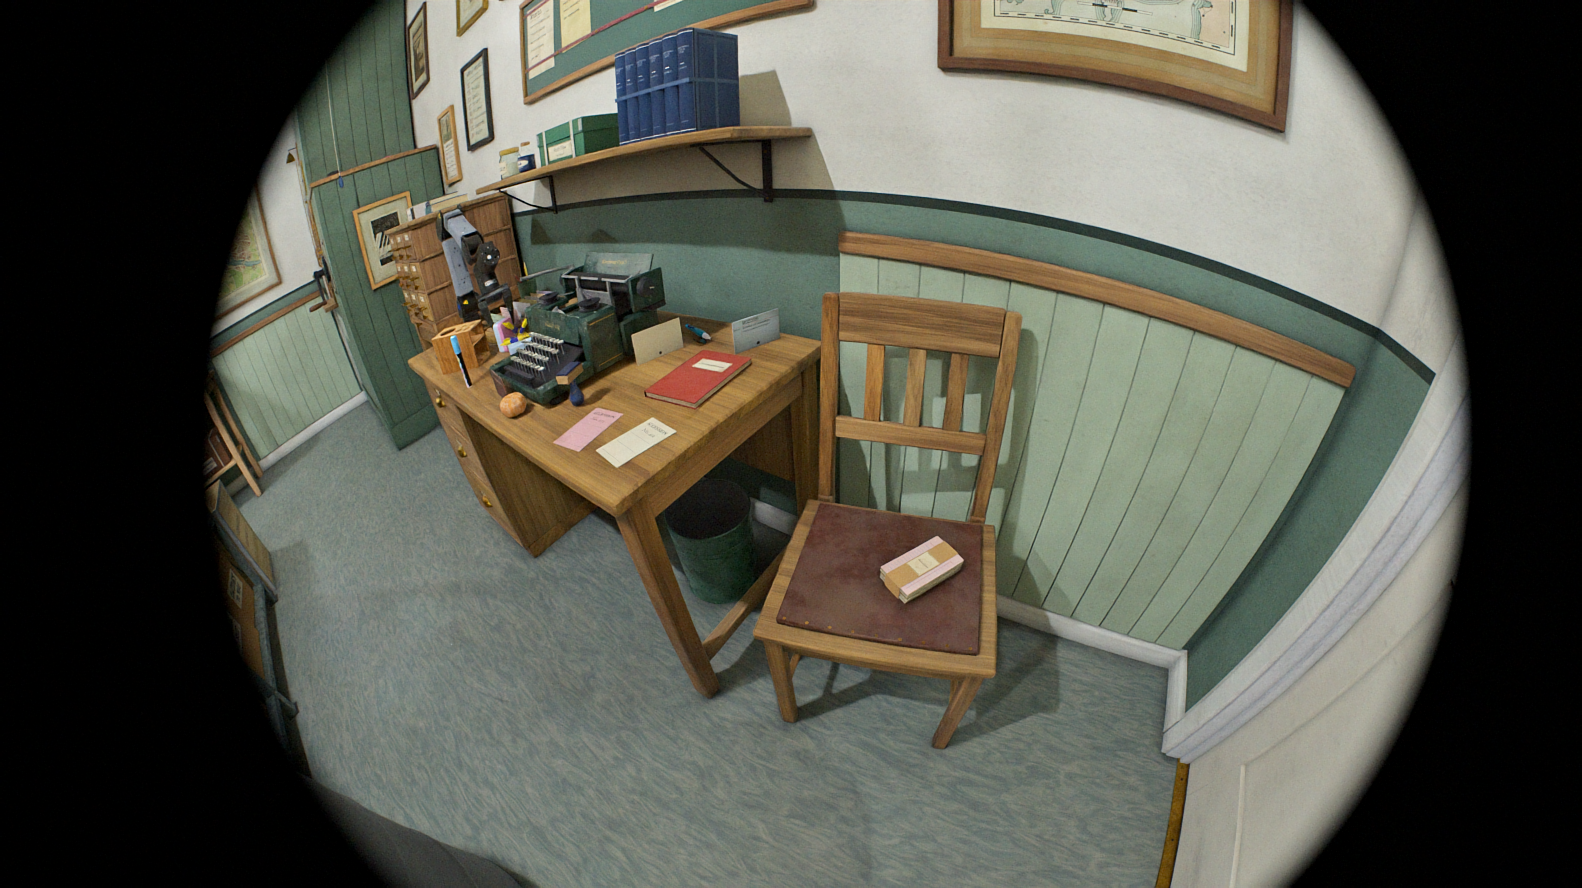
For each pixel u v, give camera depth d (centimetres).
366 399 246.0
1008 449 100.8
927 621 76.9
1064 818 76.9
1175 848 63.1
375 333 165.6
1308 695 49.4
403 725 81.3
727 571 125.0
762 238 105.3
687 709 104.0
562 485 147.7
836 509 100.3
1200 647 93.7
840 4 66.8
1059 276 75.8
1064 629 117.9
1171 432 78.9
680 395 85.4
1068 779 85.0
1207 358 68.5
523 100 114.8
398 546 137.6
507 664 106.8
